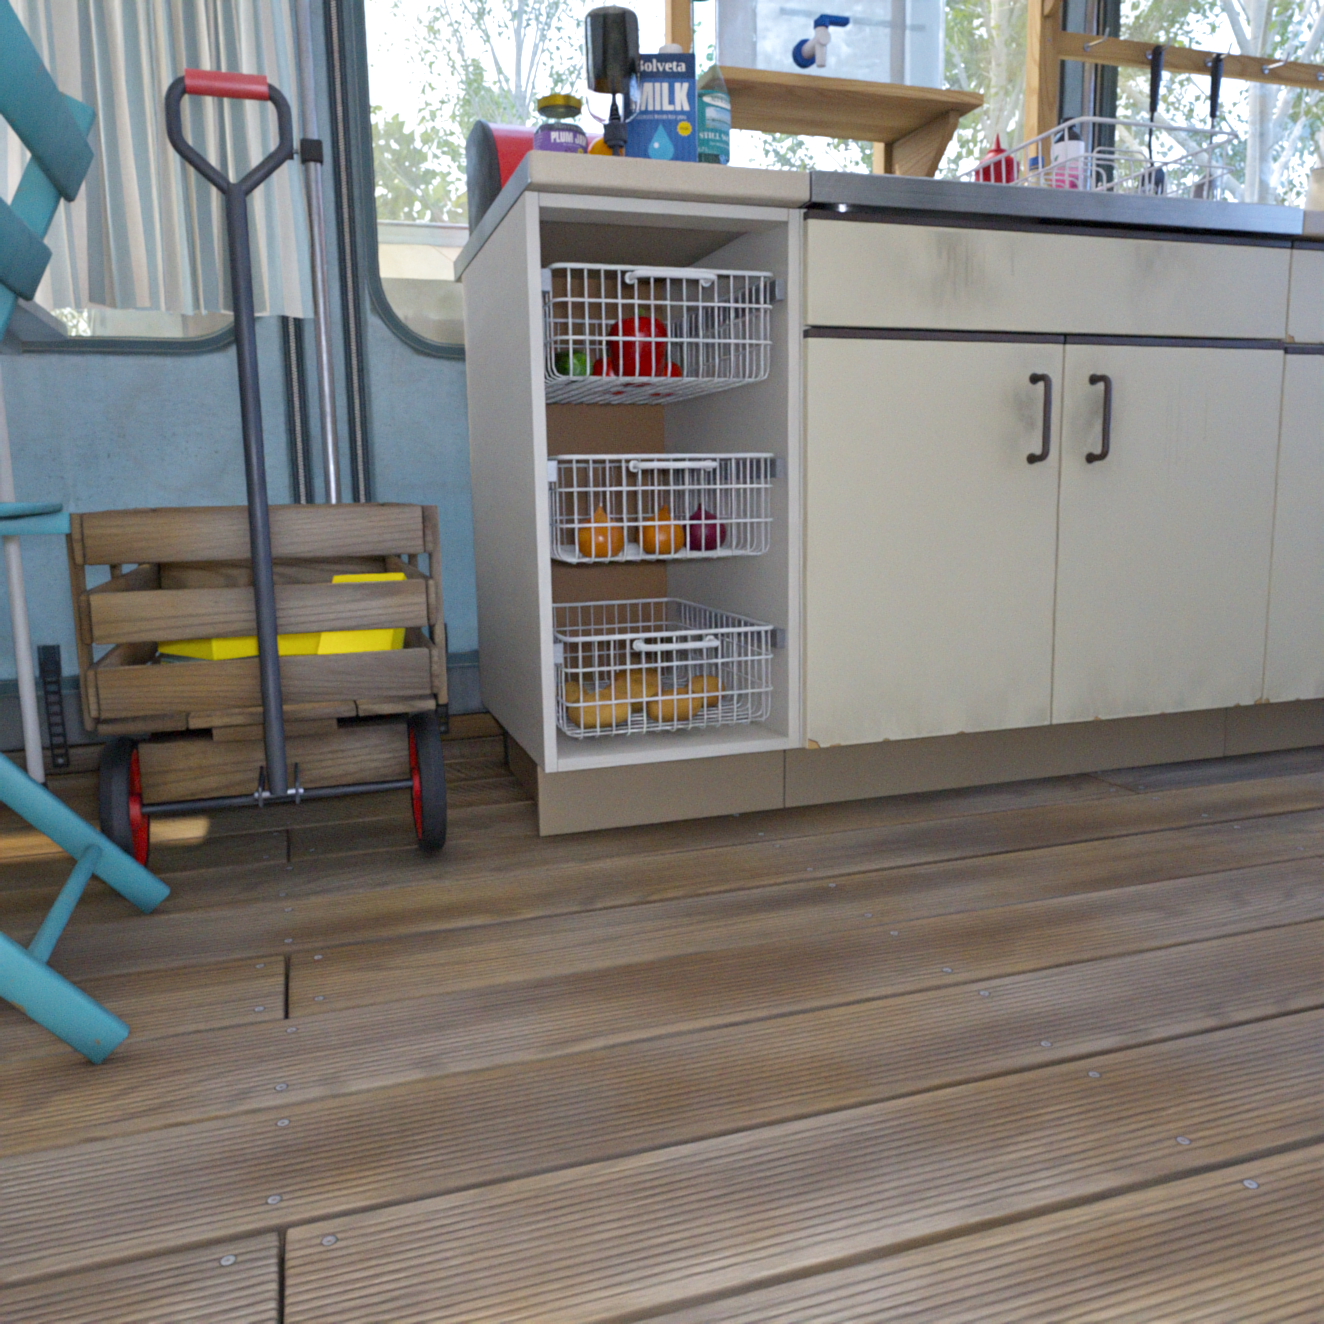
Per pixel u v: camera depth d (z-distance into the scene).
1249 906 1.183
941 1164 0.745
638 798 1.504
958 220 1.458
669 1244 0.672
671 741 1.498
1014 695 1.591
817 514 1.454
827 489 1.453
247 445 1.182
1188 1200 0.703
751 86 1.728
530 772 1.659
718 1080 0.857
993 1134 0.779
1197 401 1.620
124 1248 0.678
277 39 1.773
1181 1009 0.957
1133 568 1.625
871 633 1.503
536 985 1.027
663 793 1.515
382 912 1.212
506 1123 0.804
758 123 1.904
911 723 1.543
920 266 1.450
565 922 1.177
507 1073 0.873
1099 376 1.539
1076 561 1.592
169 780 1.297
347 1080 0.867
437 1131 0.796
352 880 1.317
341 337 1.886
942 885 1.264
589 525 1.381
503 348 1.489
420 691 1.299
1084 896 1.221
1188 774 1.717
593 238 1.553
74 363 1.773
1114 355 1.564
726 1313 0.614
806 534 1.456
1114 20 2.264
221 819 1.576
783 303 1.435
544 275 1.328
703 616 1.759
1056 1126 0.787
